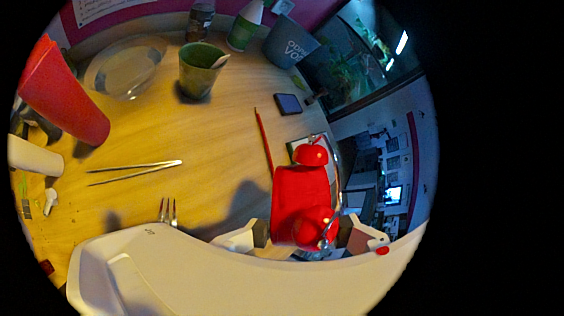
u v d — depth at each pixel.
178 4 0.151
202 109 0.194
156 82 0.178
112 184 0.125
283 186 0.082
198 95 0.180
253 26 0.183
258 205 0.188
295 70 0.356
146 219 0.132
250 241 0.071
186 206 0.155
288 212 0.071
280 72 0.307
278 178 0.089
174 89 0.186
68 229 0.062
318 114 0.328
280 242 0.074
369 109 0.912
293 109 0.259
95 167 0.118
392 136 1.409
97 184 0.115
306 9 0.189
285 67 0.311
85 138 0.091
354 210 2.137
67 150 0.096
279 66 0.311
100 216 0.105
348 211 1.925
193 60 0.163
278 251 0.179
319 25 0.254
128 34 0.157
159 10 0.146
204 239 0.150
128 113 0.153
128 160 0.141
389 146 1.590
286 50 0.246
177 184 0.158
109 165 0.129
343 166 2.069
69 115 0.052
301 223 0.053
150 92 0.171
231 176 0.185
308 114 0.301
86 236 0.080
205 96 0.194
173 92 0.185
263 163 0.208
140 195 0.137
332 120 0.447
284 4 0.183
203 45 0.140
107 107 0.140
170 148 0.165
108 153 0.131
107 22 0.089
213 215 0.163
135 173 0.134
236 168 0.190
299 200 0.070
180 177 0.161
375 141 2.181
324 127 0.325
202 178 0.171
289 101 0.261
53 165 0.061
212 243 0.061
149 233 0.060
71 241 0.056
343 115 0.384
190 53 0.146
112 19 0.091
